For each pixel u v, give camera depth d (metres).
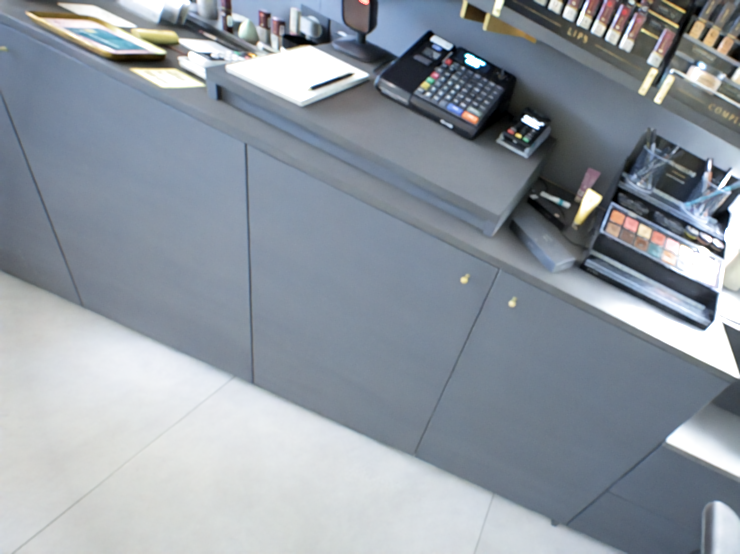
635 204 0.831
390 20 0.921
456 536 1.013
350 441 1.083
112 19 0.722
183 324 0.941
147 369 1.010
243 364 0.980
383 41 0.949
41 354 0.940
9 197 0.824
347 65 0.796
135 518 0.796
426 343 0.800
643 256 0.768
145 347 1.048
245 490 0.904
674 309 0.747
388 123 0.728
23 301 1.010
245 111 0.667
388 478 1.051
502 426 0.898
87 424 0.877
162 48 0.720
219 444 0.951
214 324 0.915
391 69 0.784
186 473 0.883
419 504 1.034
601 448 0.866
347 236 0.694
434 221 0.655
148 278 0.874
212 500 0.867
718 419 0.936
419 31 0.921
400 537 0.960
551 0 0.626
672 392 0.733
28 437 0.821
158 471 0.866
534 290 0.673
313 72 0.727
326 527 0.915
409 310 0.760
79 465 0.821
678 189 0.923
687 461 0.830
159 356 1.045
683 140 0.929
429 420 0.946
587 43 0.621
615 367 0.729
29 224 0.858
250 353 0.948
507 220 0.771
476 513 1.076
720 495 0.869
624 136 0.952
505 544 1.047
